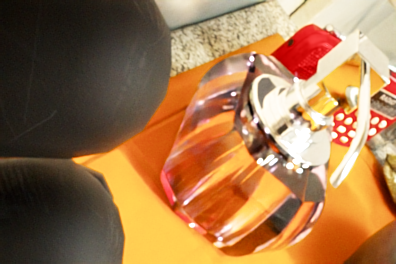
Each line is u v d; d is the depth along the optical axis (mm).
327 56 374
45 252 74
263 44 564
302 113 371
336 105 368
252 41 561
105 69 61
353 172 543
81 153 67
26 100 60
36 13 60
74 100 61
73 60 60
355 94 360
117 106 63
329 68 360
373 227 516
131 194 365
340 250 469
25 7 59
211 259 378
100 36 61
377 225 522
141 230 355
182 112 437
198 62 488
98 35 61
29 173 78
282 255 422
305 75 477
